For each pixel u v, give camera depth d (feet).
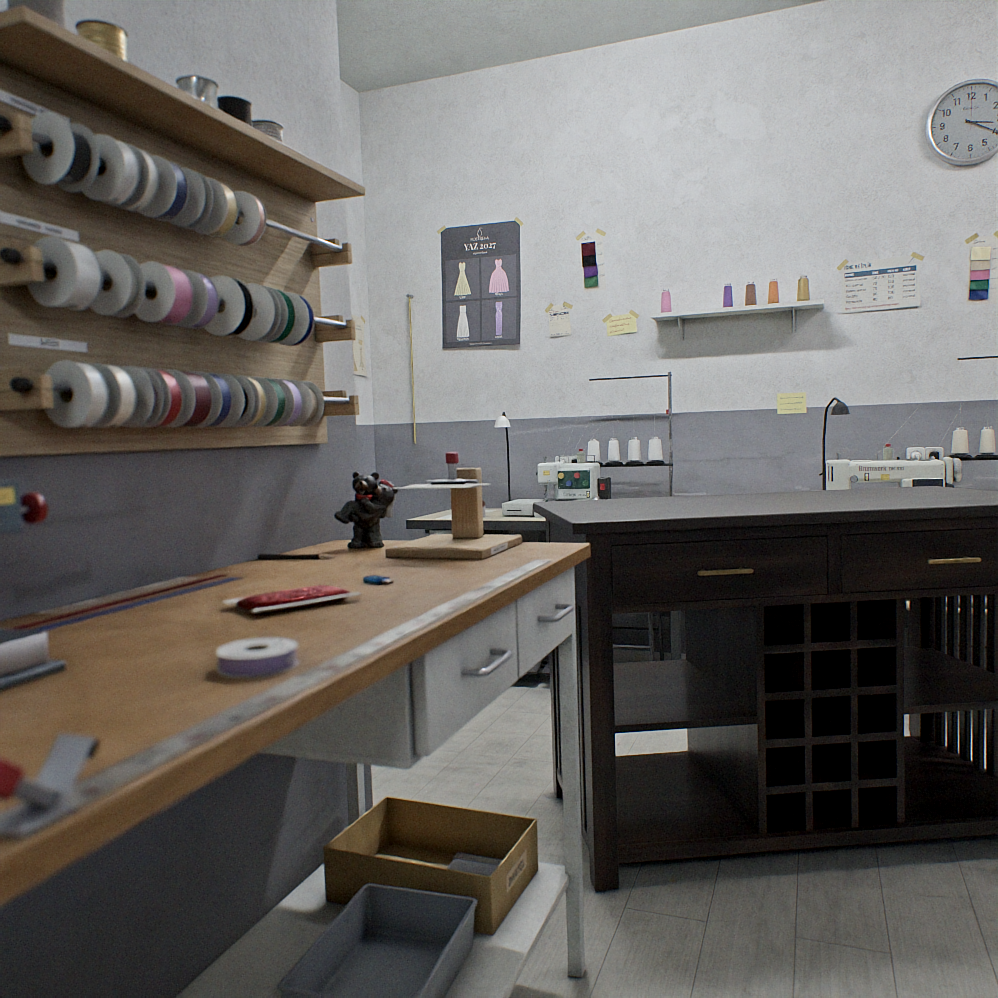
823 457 12.085
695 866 7.270
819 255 12.100
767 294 12.380
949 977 5.762
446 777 9.310
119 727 2.300
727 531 6.809
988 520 7.035
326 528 6.311
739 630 7.328
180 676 2.781
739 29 12.224
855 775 7.153
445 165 13.926
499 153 13.594
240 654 2.777
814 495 8.375
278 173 5.407
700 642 8.338
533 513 12.867
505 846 5.952
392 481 14.741
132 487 4.531
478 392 14.054
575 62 13.063
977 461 11.634
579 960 5.840
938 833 7.190
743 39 12.217
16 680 2.735
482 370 13.998
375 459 14.820
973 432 11.622
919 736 9.044
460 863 5.859
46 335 3.966
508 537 5.709
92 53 3.726
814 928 6.343
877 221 11.813
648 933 6.334
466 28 12.224
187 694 2.579
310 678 2.677
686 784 8.125
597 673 6.771
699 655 8.383
